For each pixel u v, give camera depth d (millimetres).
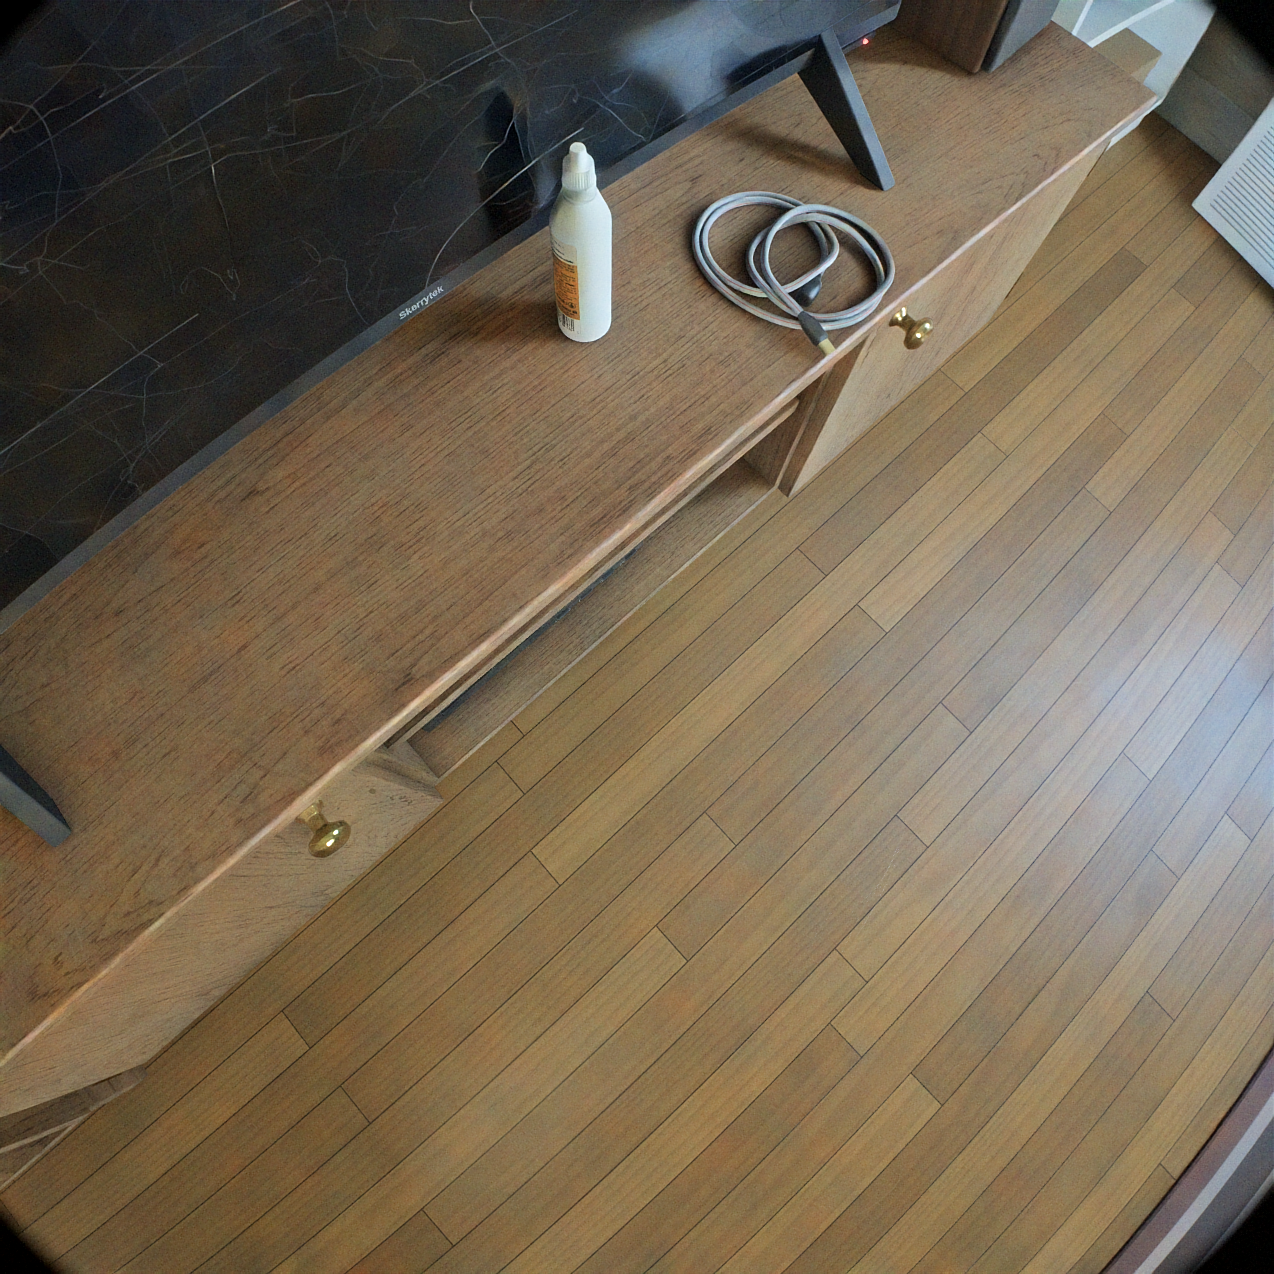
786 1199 808
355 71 305
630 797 941
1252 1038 857
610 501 488
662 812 937
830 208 555
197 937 524
